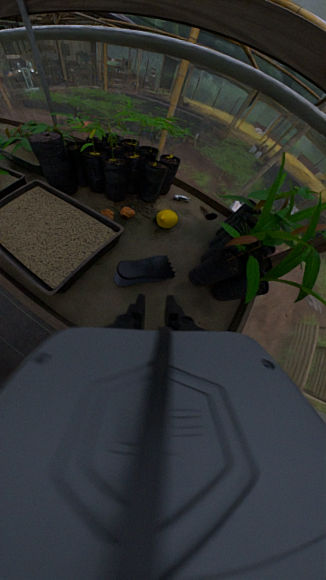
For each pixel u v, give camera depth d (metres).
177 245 0.393
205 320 0.356
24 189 0.271
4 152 0.291
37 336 0.858
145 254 0.366
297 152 8.942
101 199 0.381
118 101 2.242
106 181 0.310
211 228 0.449
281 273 0.216
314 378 1.321
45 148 0.191
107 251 0.331
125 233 0.368
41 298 0.278
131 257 0.355
